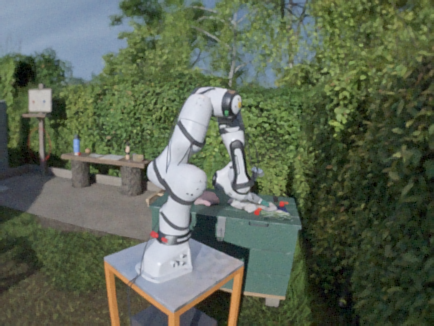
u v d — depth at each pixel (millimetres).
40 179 3693
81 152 3699
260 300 1606
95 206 2916
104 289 1576
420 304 528
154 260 902
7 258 1691
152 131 3779
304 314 1434
